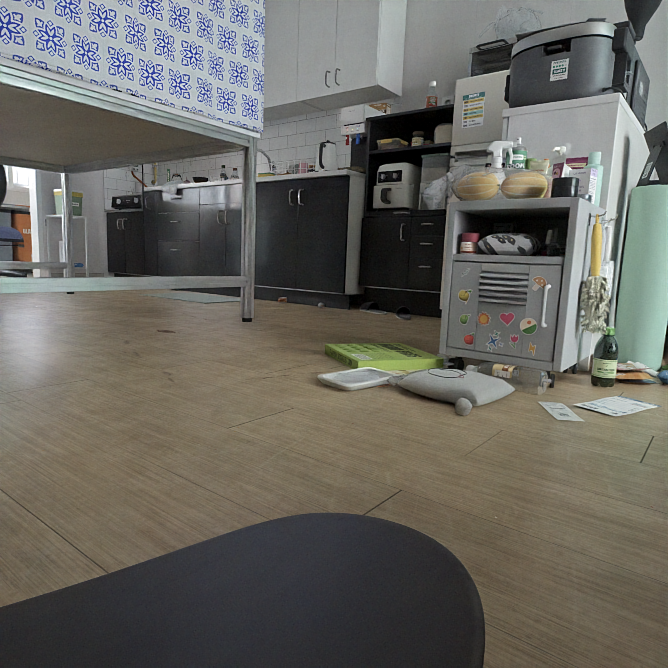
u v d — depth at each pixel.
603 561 0.587
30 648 0.204
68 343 1.782
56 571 0.530
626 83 1.638
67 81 1.721
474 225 1.613
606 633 0.472
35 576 0.521
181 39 2.026
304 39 3.568
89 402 1.113
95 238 4.864
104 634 0.207
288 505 0.690
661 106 2.615
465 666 0.158
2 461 0.793
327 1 3.420
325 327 2.447
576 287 1.378
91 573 0.529
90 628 0.212
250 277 2.514
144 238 4.558
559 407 1.210
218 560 0.244
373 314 3.105
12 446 0.853
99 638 0.205
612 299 1.859
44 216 4.484
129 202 4.721
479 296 1.481
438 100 3.350
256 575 0.226
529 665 0.430
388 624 0.181
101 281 1.909
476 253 1.505
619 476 0.830
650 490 0.782
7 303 2.915
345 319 2.797
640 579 0.556
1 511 0.644
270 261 3.624
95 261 4.891
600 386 1.455
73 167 3.421
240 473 0.784
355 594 0.200
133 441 0.897
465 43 3.205
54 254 4.589
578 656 0.443
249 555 0.242
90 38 1.756
